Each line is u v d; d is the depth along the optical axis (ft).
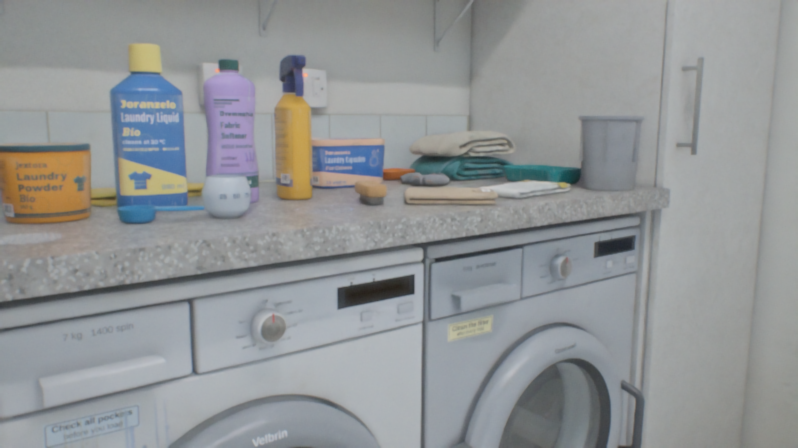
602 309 4.480
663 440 5.030
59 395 2.327
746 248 5.475
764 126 5.393
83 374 2.397
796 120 5.308
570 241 4.146
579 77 5.027
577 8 4.983
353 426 3.122
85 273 2.267
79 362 2.435
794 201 5.376
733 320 5.498
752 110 5.230
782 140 5.405
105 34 4.071
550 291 4.132
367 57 5.273
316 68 5.003
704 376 5.308
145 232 2.668
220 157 3.456
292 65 3.627
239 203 3.034
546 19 5.224
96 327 2.456
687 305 4.991
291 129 3.674
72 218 2.949
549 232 4.018
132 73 3.230
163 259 2.426
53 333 2.367
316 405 3.037
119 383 2.450
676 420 5.115
